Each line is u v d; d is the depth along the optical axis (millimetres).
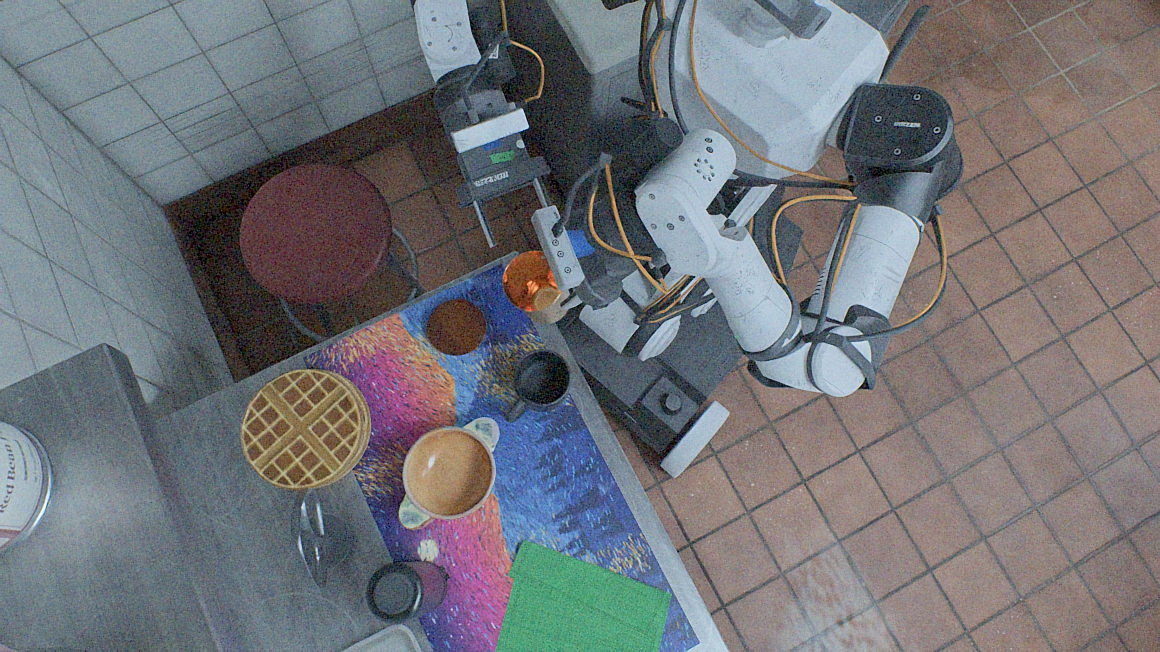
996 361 2225
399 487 1279
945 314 2258
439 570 1207
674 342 2036
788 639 2013
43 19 1469
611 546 1265
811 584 2051
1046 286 2290
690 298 1897
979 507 2116
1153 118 2450
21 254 1186
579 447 1305
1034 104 2450
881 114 998
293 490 1245
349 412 1269
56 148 1541
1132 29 2536
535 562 1248
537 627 1228
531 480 1289
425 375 1329
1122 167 2401
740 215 1405
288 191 1787
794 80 1011
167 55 1683
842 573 2060
